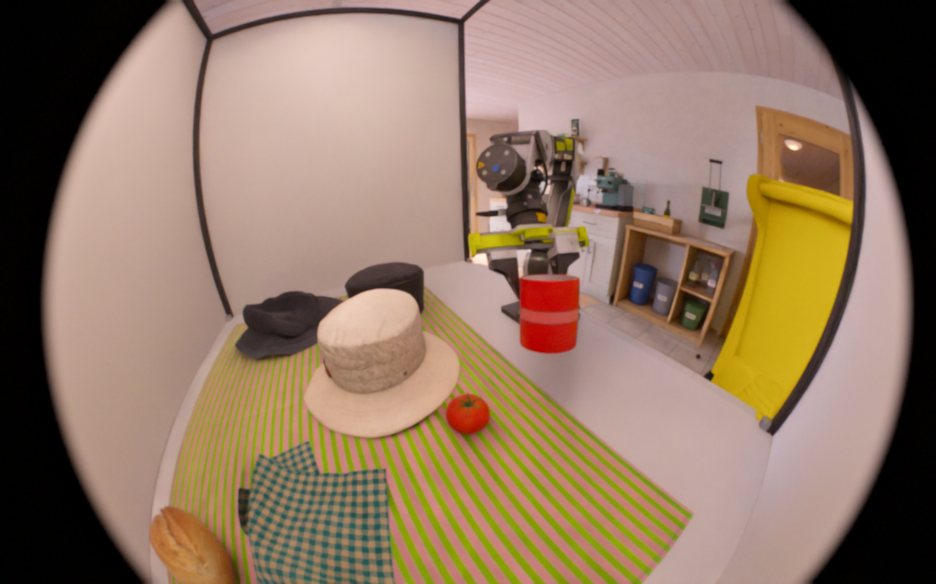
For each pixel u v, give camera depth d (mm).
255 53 326
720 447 229
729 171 1248
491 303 684
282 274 699
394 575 146
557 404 360
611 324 1985
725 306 1600
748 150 1017
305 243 708
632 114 1802
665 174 1787
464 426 293
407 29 536
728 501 153
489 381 414
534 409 355
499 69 1916
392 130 704
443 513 217
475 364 456
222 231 532
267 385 376
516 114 3581
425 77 664
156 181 221
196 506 127
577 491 231
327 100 552
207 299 495
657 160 1800
